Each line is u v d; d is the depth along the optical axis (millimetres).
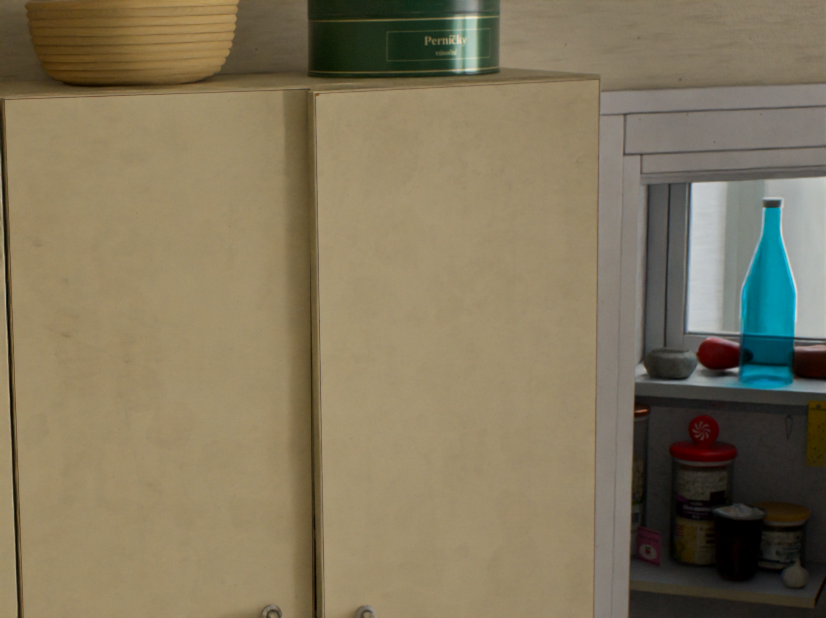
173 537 1952
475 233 1938
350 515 1963
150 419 1925
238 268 1912
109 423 1919
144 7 1921
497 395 1976
